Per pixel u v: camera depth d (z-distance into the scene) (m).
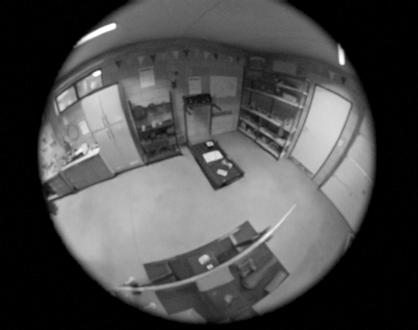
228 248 1.159
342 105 0.875
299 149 2.233
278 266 0.791
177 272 0.852
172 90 2.132
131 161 2.130
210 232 1.368
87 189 1.600
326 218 1.115
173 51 1.564
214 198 1.833
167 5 0.350
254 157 2.676
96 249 0.708
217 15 0.640
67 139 1.162
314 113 1.590
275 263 0.791
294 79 1.683
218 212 1.627
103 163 1.654
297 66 1.270
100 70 1.060
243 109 3.421
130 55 1.221
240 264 0.908
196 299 0.525
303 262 0.677
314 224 1.137
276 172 2.260
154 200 1.740
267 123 2.931
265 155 2.739
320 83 1.148
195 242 1.240
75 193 1.341
